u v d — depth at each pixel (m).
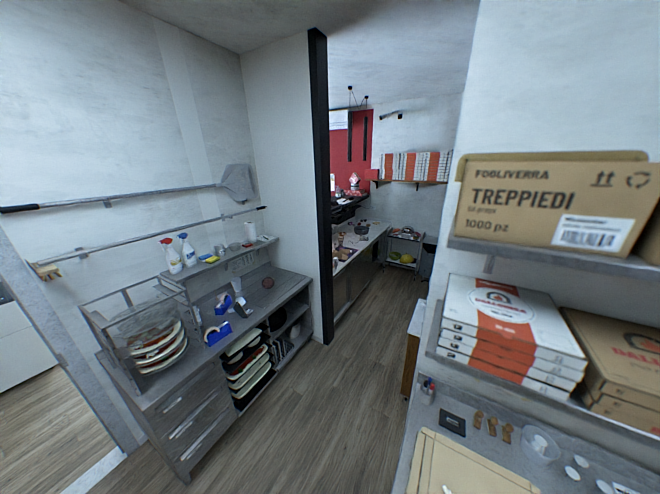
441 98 3.127
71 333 1.262
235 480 1.496
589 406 0.561
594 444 0.874
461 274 0.929
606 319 0.716
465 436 0.958
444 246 0.925
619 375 0.535
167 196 1.556
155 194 1.493
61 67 1.072
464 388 1.112
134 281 1.476
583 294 0.750
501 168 0.519
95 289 1.317
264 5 1.245
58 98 1.081
